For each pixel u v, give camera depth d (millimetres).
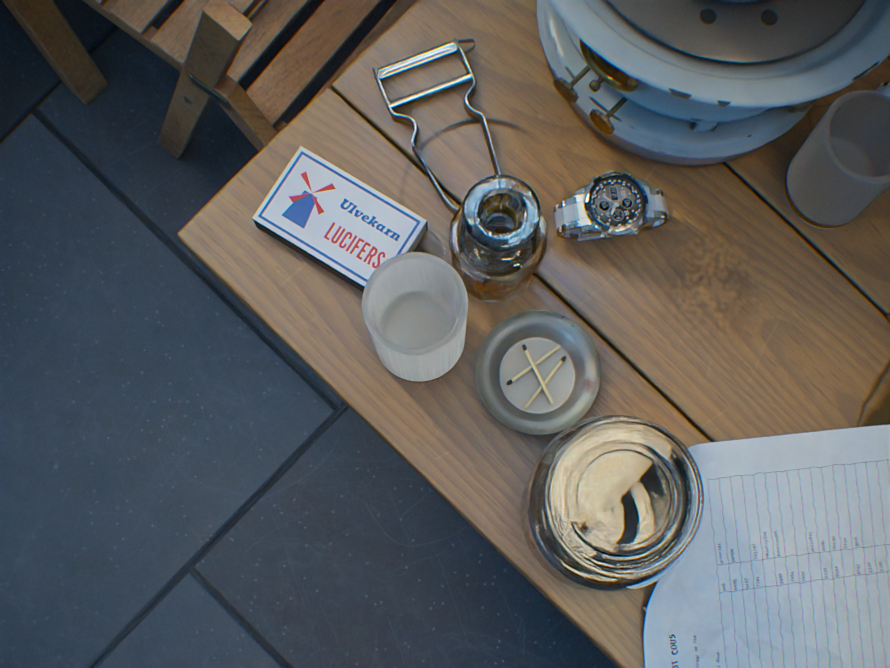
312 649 1741
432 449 925
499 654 1732
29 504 1779
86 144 1847
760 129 887
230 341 1800
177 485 1776
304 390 1788
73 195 1837
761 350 928
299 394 1788
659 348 930
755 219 941
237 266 948
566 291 938
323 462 1774
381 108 961
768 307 932
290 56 1359
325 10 1365
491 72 962
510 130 956
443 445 926
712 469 915
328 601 1748
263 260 948
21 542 1773
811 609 900
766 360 927
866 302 930
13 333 1812
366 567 1753
